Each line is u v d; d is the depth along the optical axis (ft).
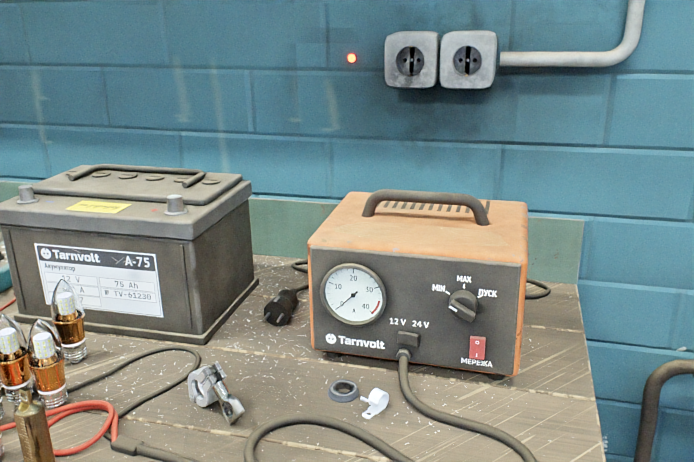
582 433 2.083
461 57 2.837
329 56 3.091
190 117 3.391
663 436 3.300
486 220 2.423
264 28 3.125
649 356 3.175
